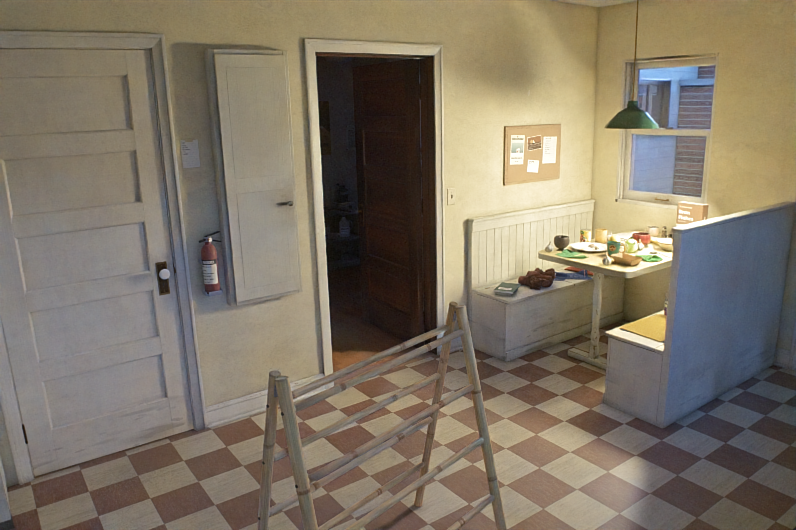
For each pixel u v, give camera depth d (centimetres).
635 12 447.1
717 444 313.4
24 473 293.2
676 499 270.8
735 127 403.2
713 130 415.7
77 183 286.2
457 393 225.7
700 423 335.0
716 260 329.9
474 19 403.0
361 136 470.5
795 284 388.6
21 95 265.8
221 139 312.9
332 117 681.3
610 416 346.6
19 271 277.6
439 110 398.9
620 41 461.5
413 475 296.5
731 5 390.8
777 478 282.1
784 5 365.0
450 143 411.3
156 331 321.9
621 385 349.0
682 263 309.2
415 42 379.7
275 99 325.2
